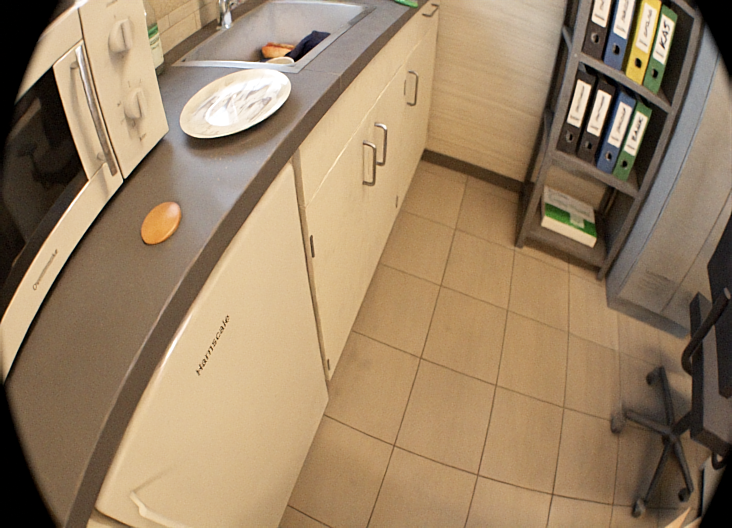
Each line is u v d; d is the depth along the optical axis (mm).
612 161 1191
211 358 466
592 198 1673
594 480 1018
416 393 1244
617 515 919
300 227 668
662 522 846
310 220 713
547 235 1556
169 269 361
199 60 768
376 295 1472
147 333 314
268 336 636
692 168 855
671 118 917
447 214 1746
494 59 1468
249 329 561
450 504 1020
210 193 431
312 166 658
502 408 1208
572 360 1309
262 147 486
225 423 534
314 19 962
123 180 455
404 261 1574
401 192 1547
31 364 265
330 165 739
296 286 711
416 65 1246
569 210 1587
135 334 312
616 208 1539
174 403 393
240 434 595
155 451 359
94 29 281
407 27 1007
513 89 1521
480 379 1275
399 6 909
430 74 1551
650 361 1283
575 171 1631
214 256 406
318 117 583
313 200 703
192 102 543
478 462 1100
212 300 444
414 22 1067
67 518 184
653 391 1195
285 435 832
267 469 756
